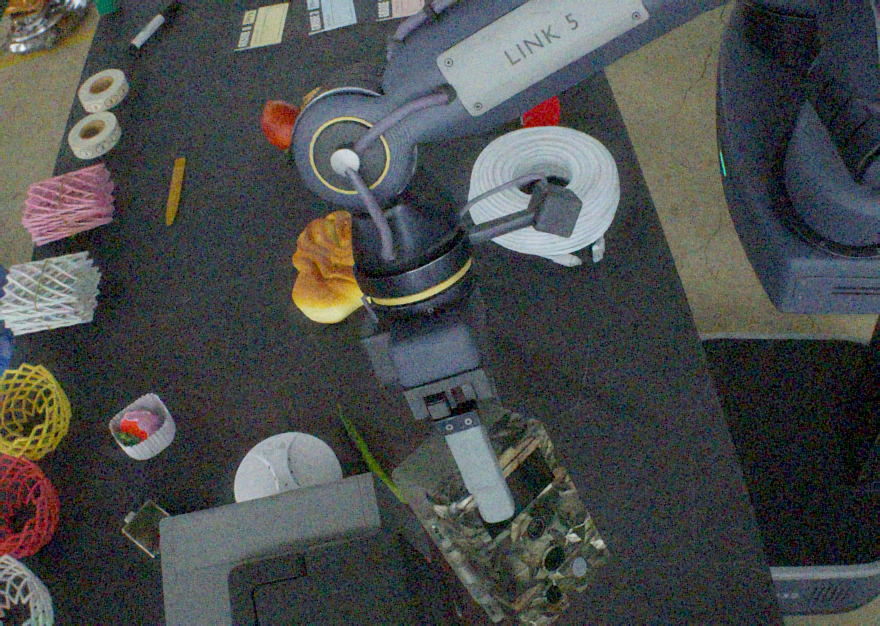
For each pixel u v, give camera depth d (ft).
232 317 3.486
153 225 3.866
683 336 3.162
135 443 3.072
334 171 1.589
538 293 3.361
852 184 2.482
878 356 4.397
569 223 1.763
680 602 2.587
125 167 4.142
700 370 3.069
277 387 3.259
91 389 3.364
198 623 2.231
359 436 3.062
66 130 4.415
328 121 1.557
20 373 3.265
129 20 4.987
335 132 1.558
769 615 2.513
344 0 4.716
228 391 3.276
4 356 5.704
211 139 4.165
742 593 2.571
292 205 3.814
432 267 1.694
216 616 2.239
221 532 2.390
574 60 1.491
